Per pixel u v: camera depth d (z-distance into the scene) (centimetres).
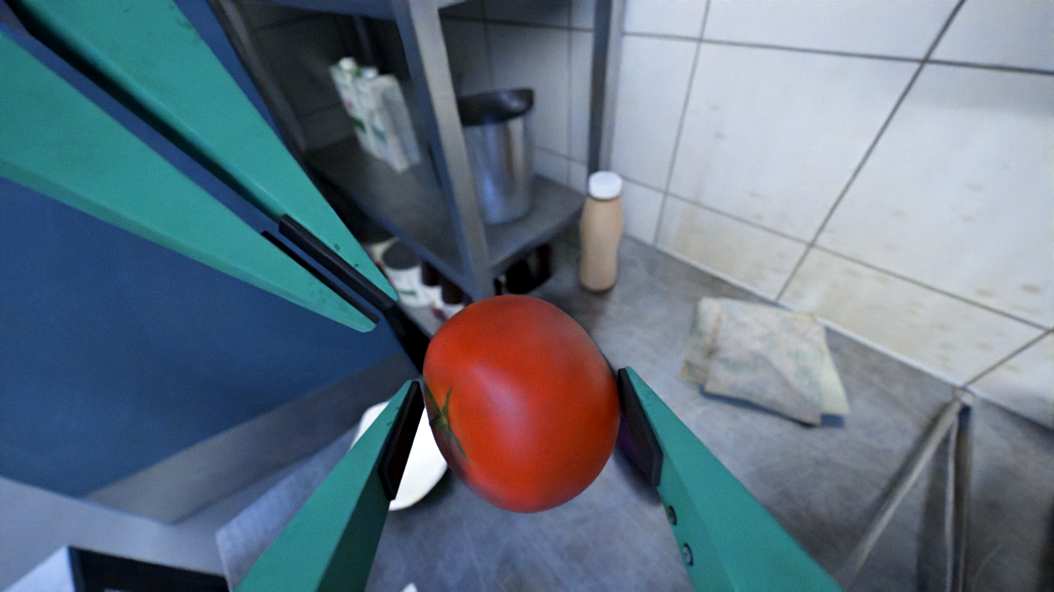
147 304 78.5
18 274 65.6
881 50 32.3
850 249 42.3
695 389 44.1
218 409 103.7
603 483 38.0
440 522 37.0
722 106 44.0
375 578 34.3
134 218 6.6
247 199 8.9
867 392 41.7
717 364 45.0
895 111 33.7
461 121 61.4
